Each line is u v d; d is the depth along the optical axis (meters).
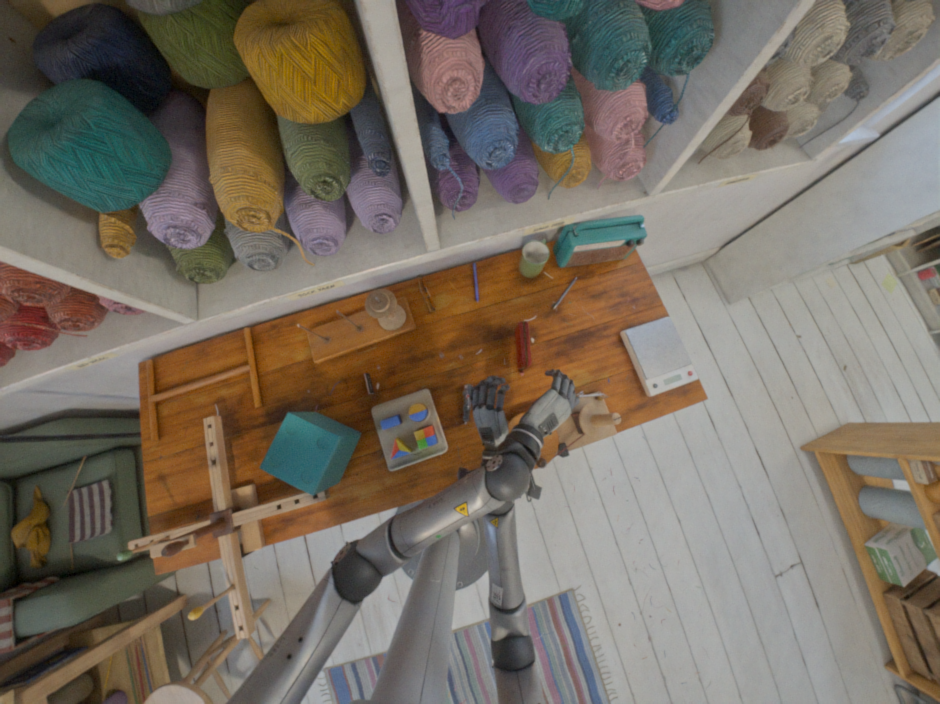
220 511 0.679
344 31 0.199
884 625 1.179
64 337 0.335
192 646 1.242
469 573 1.302
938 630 1.007
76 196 0.192
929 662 1.050
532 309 0.877
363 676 1.227
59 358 0.329
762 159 0.407
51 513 1.000
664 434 1.499
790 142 0.418
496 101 0.256
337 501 0.747
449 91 0.214
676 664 1.238
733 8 0.216
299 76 0.198
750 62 0.221
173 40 0.208
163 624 1.261
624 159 0.331
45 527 0.964
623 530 1.388
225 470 0.720
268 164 0.260
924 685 1.062
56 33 0.195
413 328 0.840
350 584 0.437
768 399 1.542
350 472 0.765
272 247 0.312
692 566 1.345
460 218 0.375
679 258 1.604
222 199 0.240
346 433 0.709
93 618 1.213
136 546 0.660
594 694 1.209
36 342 0.298
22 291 0.231
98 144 0.177
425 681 0.498
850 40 0.248
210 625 1.268
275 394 0.813
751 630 1.267
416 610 0.694
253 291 0.350
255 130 0.257
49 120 0.175
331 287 0.365
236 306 0.346
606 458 1.471
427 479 0.762
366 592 0.447
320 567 1.344
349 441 0.717
